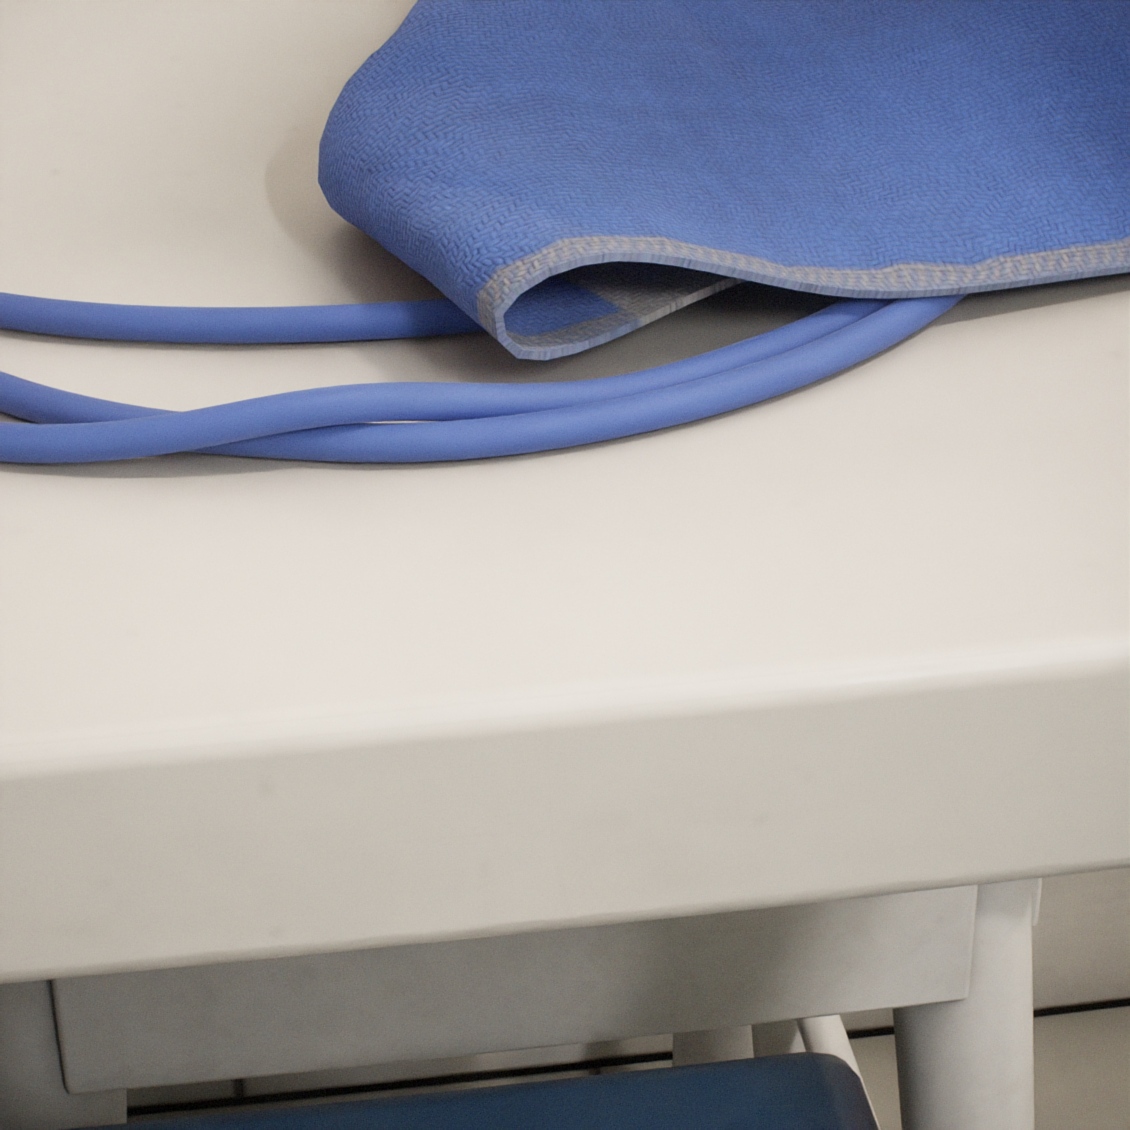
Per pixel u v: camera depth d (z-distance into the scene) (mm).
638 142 311
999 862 268
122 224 331
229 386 299
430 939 263
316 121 354
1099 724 262
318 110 357
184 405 296
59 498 281
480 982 765
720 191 308
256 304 314
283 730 251
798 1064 668
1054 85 329
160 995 753
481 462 286
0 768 248
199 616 264
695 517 277
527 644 259
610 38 327
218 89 362
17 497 281
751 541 273
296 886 258
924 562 270
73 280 319
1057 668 258
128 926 257
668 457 286
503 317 286
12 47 375
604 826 259
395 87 314
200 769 250
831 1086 662
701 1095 660
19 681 255
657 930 765
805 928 772
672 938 767
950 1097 814
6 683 255
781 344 298
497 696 253
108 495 281
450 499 280
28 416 291
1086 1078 1338
